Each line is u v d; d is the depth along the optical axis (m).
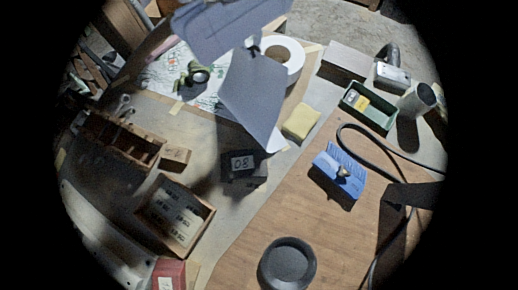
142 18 0.650
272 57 0.533
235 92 0.424
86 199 0.431
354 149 0.408
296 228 0.361
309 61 0.526
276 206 0.380
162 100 0.517
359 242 0.340
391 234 0.337
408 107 0.403
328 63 0.483
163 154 0.432
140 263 0.353
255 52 0.318
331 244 0.344
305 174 0.398
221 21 0.243
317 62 0.523
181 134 0.475
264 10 0.263
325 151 0.412
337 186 0.383
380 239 0.337
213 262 0.365
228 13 0.240
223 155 0.427
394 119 0.416
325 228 0.356
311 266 0.324
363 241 0.339
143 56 0.590
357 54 0.479
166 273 0.324
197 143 0.463
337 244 0.343
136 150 0.459
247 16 0.256
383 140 0.409
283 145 0.442
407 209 0.351
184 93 0.518
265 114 0.367
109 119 0.446
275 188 0.410
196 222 0.391
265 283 0.329
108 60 1.660
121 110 0.519
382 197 0.359
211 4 0.225
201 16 0.222
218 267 0.345
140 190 0.431
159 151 0.453
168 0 1.391
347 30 1.758
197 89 0.519
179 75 0.543
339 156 0.393
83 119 0.660
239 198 0.409
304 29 1.792
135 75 0.562
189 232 0.384
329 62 0.478
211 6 0.222
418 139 0.420
